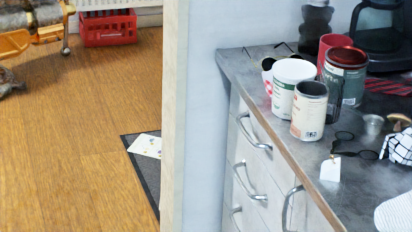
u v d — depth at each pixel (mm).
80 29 4190
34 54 4012
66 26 3927
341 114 1791
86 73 3857
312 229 1679
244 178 2085
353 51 1816
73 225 2835
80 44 4137
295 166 1620
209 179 2273
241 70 1962
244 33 2065
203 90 2115
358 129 1737
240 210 2135
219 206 2335
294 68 1740
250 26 2060
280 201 1845
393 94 1876
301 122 1666
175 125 2130
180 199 2262
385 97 1870
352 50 1821
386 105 1836
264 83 1841
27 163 3163
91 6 4110
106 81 3794
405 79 1955
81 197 2981
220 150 2232
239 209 2133
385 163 1623
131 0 4159
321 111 1653
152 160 3204
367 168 1604
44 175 3096
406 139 1577
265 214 1957
